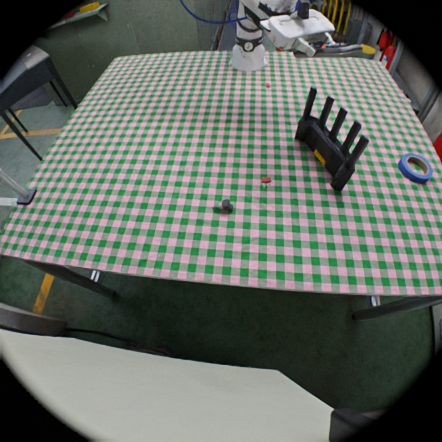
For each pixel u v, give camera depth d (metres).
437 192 0.625
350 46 0.383
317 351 1.109
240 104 0.874
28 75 1.372
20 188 0.673
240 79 0.968
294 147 0.742
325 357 1.091
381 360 1.051
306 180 0.673
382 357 1.057
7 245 0.627
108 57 1.904
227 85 0.949
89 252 0.600
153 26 1.655
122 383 0.210
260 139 0.770
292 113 0.831
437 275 0.504
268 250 0.573
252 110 0.851
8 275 1.412
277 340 1.152
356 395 0.983
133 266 0.574
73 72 2.041
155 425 0.123
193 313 1.246
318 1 2.862
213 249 0.583
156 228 0.624
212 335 1.185
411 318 1.134
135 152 0.778
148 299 1.298
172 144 0.785
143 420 0.128
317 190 0.653
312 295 1.252
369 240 0.567
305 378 1.051
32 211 0.684
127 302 1.295
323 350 1.108
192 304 1.271
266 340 1.156
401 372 1.002
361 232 0.580
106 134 0.840
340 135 0.761
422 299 0.691
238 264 0.560
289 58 1.053
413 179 0.642
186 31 1.682
